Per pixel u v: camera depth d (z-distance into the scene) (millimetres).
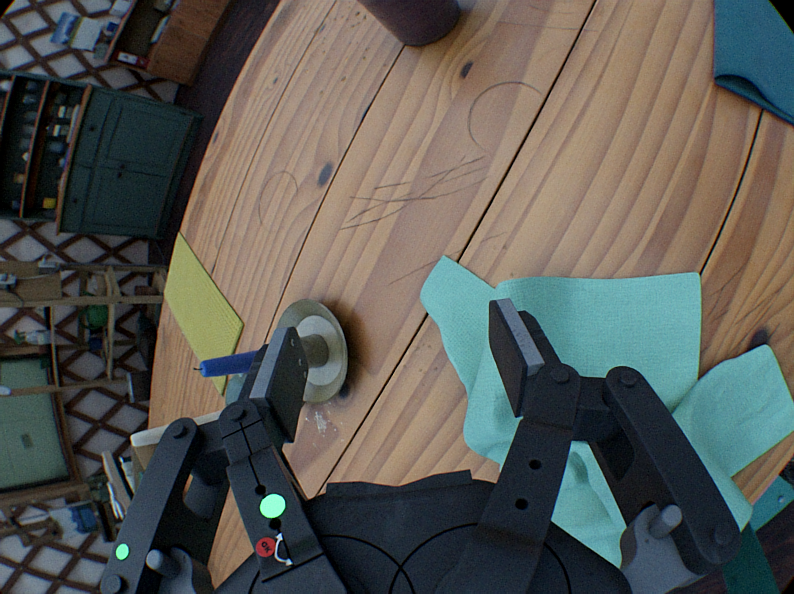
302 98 368
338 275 339
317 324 348
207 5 1801
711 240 166
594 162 210
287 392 108
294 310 353
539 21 216
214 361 249
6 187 1308
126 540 53
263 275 405
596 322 214
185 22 1782
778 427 129
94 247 2146
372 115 313
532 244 239
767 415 136
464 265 269
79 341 1886
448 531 56
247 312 425
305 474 379
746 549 339
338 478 350
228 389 430
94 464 1814
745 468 144
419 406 294
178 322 546
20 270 1246
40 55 1245
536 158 233
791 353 128
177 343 561
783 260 132
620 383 76
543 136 229
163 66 1906
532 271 240
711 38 136
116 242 2318
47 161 1503
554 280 217
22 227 1559
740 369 149
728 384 155
